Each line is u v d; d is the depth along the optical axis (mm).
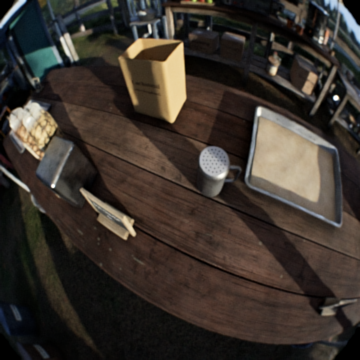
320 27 777
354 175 389
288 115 516
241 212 412
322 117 1640
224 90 578
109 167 485
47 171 321
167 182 450
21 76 2409
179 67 433
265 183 419
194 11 1380
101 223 419
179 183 447
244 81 1860
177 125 524
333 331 182
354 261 266
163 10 1642
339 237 322
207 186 373
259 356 781
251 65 1791
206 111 540
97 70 741
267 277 329
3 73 5662
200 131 508
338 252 313
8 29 654
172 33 1728
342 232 325
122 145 513
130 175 468
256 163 444
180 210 418
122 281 357
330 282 275
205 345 908
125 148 507
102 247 393
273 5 1202
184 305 327
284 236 362
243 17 1209
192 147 487
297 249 342
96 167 490
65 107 650
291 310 279
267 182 420
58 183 325
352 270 256
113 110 585
